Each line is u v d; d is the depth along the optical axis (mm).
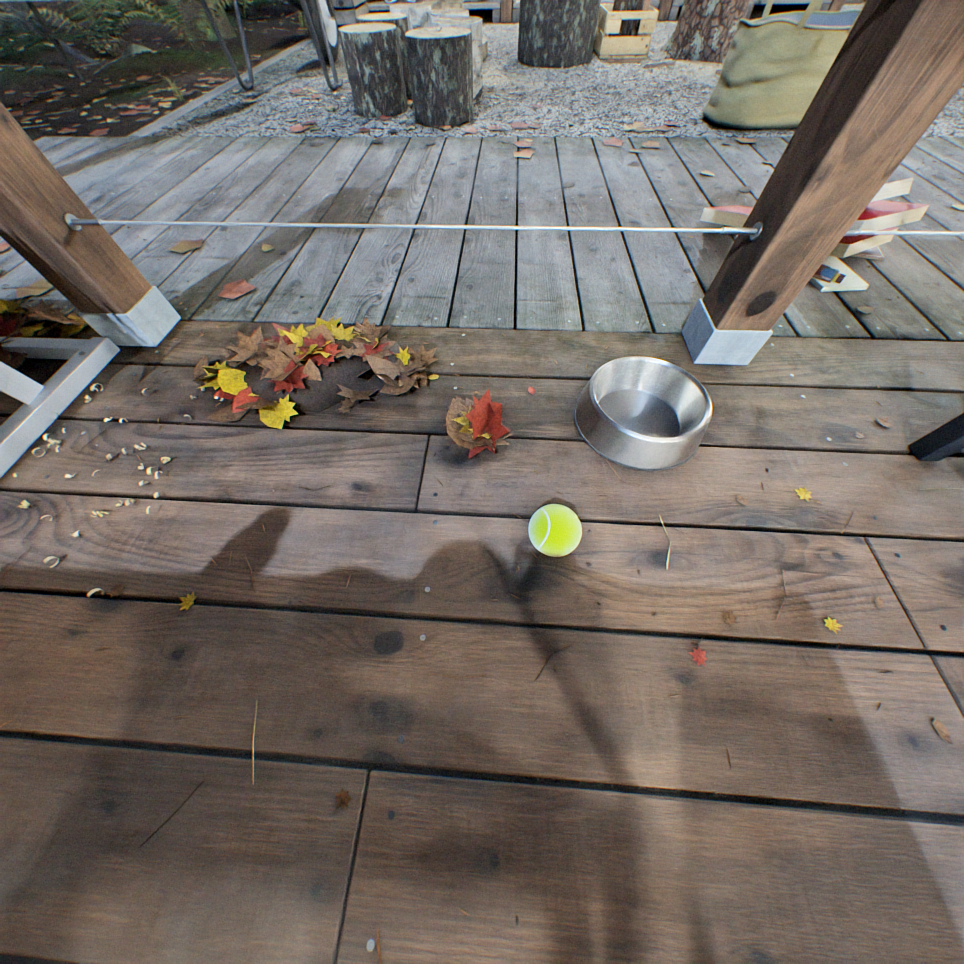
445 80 1318
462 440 544
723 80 1318
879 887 299
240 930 291
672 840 316
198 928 292
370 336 650
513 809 328
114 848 319
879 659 389
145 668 396
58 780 345
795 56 1190
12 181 489
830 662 389
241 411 597
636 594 431
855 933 285
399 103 1512
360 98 1479
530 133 1374
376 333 649
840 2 2672
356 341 646
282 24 3026
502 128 1401
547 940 286
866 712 364
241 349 608
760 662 390
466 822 324
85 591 444
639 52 2044
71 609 431
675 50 2026
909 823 319
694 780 337
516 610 423
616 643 402
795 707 367
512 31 2654
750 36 1198
